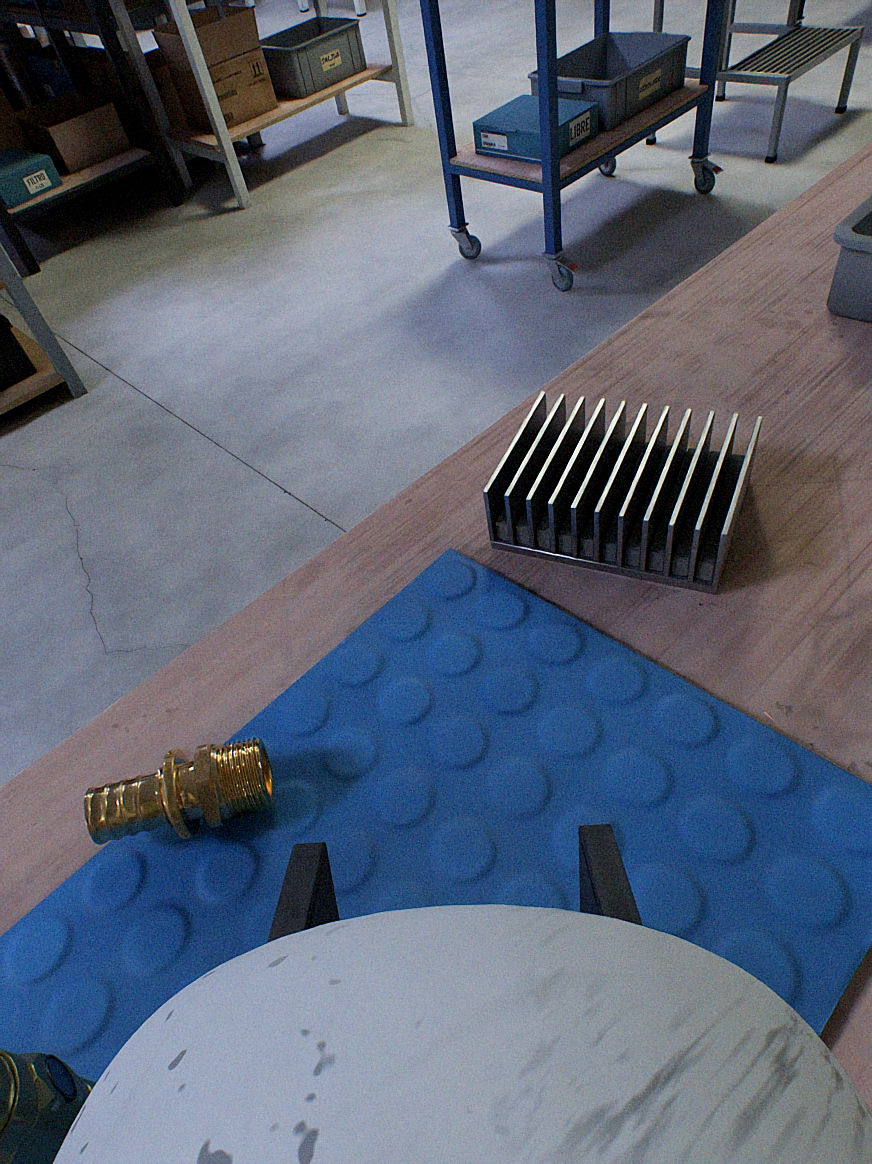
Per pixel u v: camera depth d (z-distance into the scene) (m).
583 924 0.067
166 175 3.060
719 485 0.320
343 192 2.964
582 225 2.441
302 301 2.411
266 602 0.347
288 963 0.065
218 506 1.783
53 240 3.116
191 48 2.619
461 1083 0.051
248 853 0.261
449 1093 0.051
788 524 0.327
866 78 2.832
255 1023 0.060
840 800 0.241
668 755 0.260
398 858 0.251
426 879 0.245
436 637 0.311
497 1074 0.052
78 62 3.371
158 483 1.883
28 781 0.302
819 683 0.274
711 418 0.327
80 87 3.366
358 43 3.159
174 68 2.937
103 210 3.260
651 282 2.137
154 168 3.254
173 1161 0.052
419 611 0.322
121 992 0.237
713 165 2.369
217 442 1.961
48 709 1.451
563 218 2.497
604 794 0.254
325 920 0.096
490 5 4.503
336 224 2.770
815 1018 0.204
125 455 1.990
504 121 2.084
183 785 0.254
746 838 0.237
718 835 0.239
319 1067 0.054
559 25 3.987
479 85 3.560
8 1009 0.240
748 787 0.248
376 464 1.792
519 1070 0.052
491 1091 0.051
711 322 0.438
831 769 0.248
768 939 0.218
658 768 0.257
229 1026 0.061
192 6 5.409
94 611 1.612
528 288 2.230
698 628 0.298
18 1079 0.175
